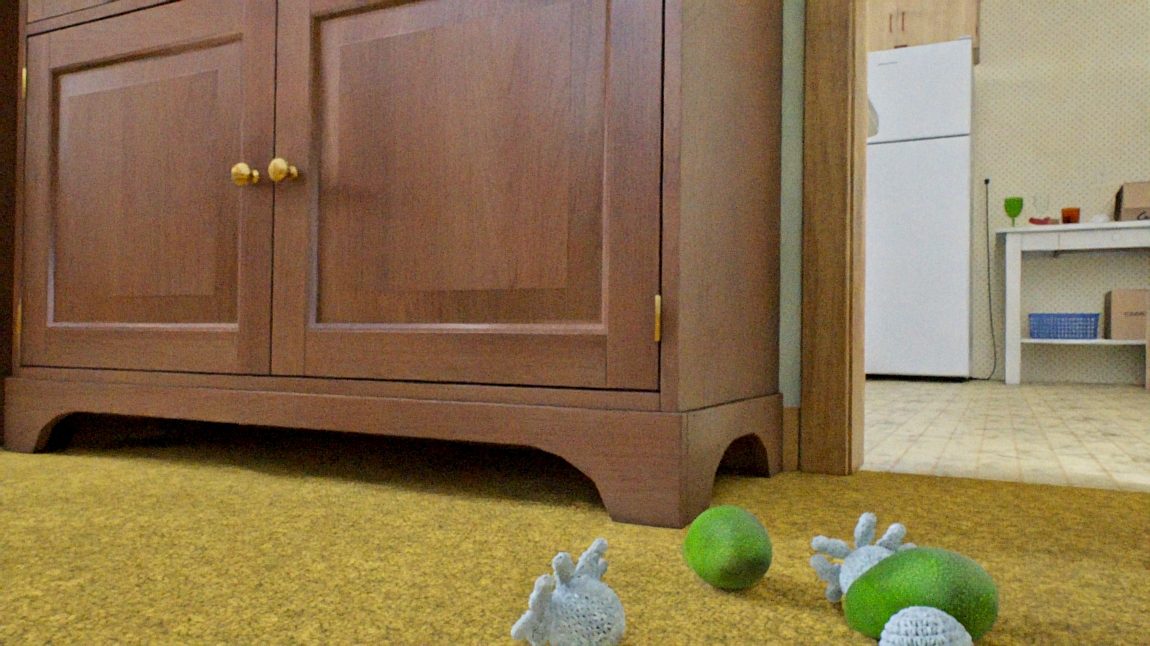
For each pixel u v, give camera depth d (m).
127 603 0.560
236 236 1.091
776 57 1.154
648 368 0.821
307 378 1.026
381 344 0.971
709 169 0.891
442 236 0.937
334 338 1.003
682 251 0.816
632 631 0.516
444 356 0.931
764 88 1.097
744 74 1.011
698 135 0.858
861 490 1.032
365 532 0.771
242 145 1.079
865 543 0.557
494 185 0.907
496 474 1.115
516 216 0.894
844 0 1.155
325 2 1.020
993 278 4.680
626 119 0.837
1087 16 4.507
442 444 1.428
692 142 0.841
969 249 4.070
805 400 1.167
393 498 0.937
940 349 4.102
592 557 0.466
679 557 0.696
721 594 0.595
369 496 0.948
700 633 0.515
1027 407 2.522
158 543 0.722
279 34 1.053
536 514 0.861
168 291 1.138
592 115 0.861
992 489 1.054
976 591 0.462
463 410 0.910
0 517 0.819
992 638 0.515
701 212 0.868
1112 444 1.575
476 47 0.921
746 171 1.021
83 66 1.232
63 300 1.242
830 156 1.159
